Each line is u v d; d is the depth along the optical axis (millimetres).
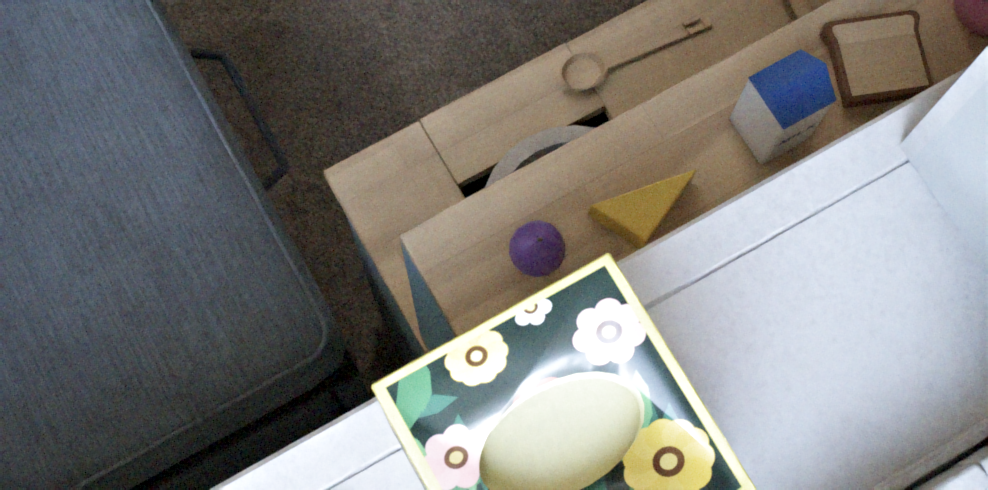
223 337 1181
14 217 1203
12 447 1150
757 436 620
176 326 1179
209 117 1256
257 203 1230
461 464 490
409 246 810
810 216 654
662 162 826
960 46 849
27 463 1147
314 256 1655
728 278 642
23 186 1216
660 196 794
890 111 670
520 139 1145
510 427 508
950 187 635
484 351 502
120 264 1190
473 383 499
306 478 614
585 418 509
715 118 835
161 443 1165
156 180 1223
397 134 1146
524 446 506
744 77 843
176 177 1225
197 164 1233
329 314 1206
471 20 1751
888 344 632
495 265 806
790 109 759
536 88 1159
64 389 1166
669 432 493
